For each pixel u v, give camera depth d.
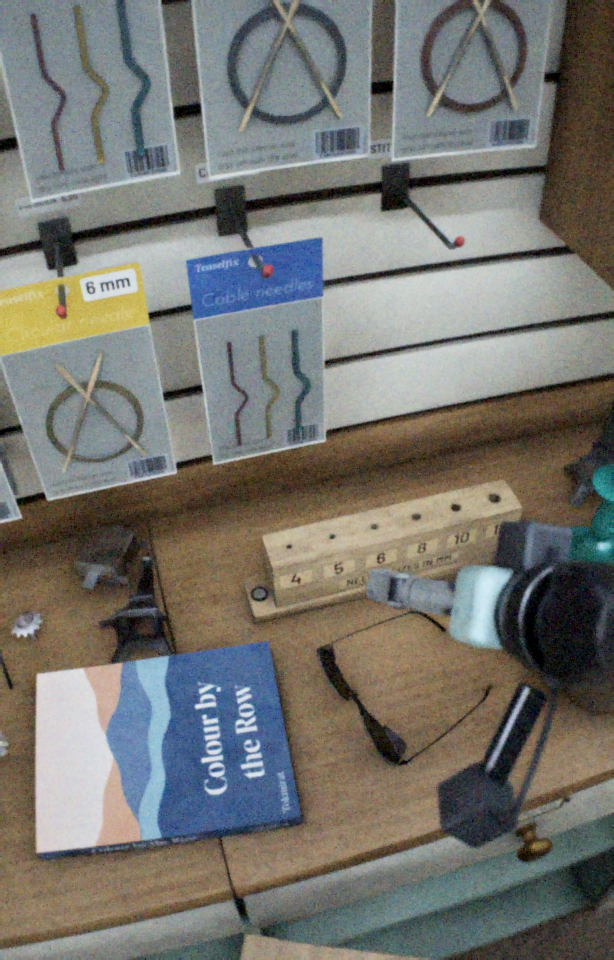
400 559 0.760
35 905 0.580
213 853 0.612
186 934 0.692
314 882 0.671
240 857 0.609
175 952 0.977
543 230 0.730
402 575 0.399
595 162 0.604
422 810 0.632
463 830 0.304
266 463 0.843
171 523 0.851
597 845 1.057
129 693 0.694
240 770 0.643
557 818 0.746
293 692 0.711
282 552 0.728
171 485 0.827
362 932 0.992
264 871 0.601
